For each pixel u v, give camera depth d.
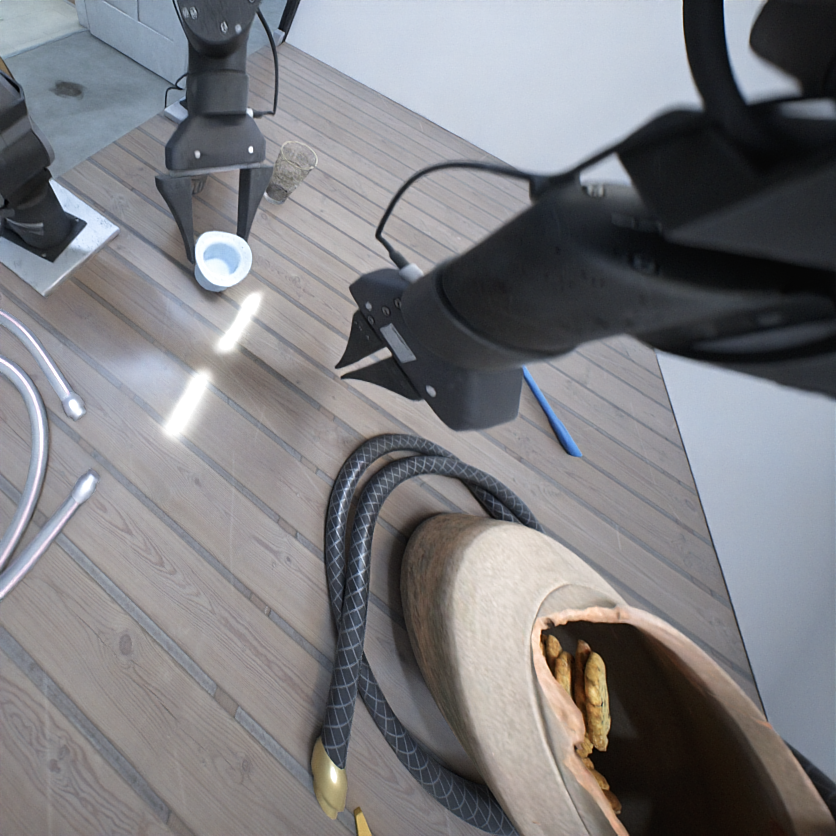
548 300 0.092
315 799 0.192
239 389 0.311
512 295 0.101
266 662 0.218
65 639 0.204
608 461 0.355
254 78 0.644
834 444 0.307
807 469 0.311
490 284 0.107
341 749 0.188
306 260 0.417
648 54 0.475
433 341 0.139
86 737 0.186
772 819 0.141
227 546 0.246
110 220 0.384
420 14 0.592
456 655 0.180
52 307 0.314
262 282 0.384
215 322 0.343
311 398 0.321
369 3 0.625
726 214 0.057
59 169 1.295
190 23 0.160
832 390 0.073
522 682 0.162
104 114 1.537
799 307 0.068
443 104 0.674
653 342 0.093
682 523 0.335
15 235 0.329
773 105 0.056
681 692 0.175
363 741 0.208
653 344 0.097
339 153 0.566
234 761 0.193
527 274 0.095
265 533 0.255
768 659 0.274
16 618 0.205
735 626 0.293
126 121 1.544
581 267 0.082
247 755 0.195
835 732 0.239
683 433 0.394
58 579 0.218
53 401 0.272
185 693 0.203
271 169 0.297
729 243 0.060
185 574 0.232
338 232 0.458
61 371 0.286
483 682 0.169
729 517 0.332
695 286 0.070
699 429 0.385
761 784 0.146
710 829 0.160
